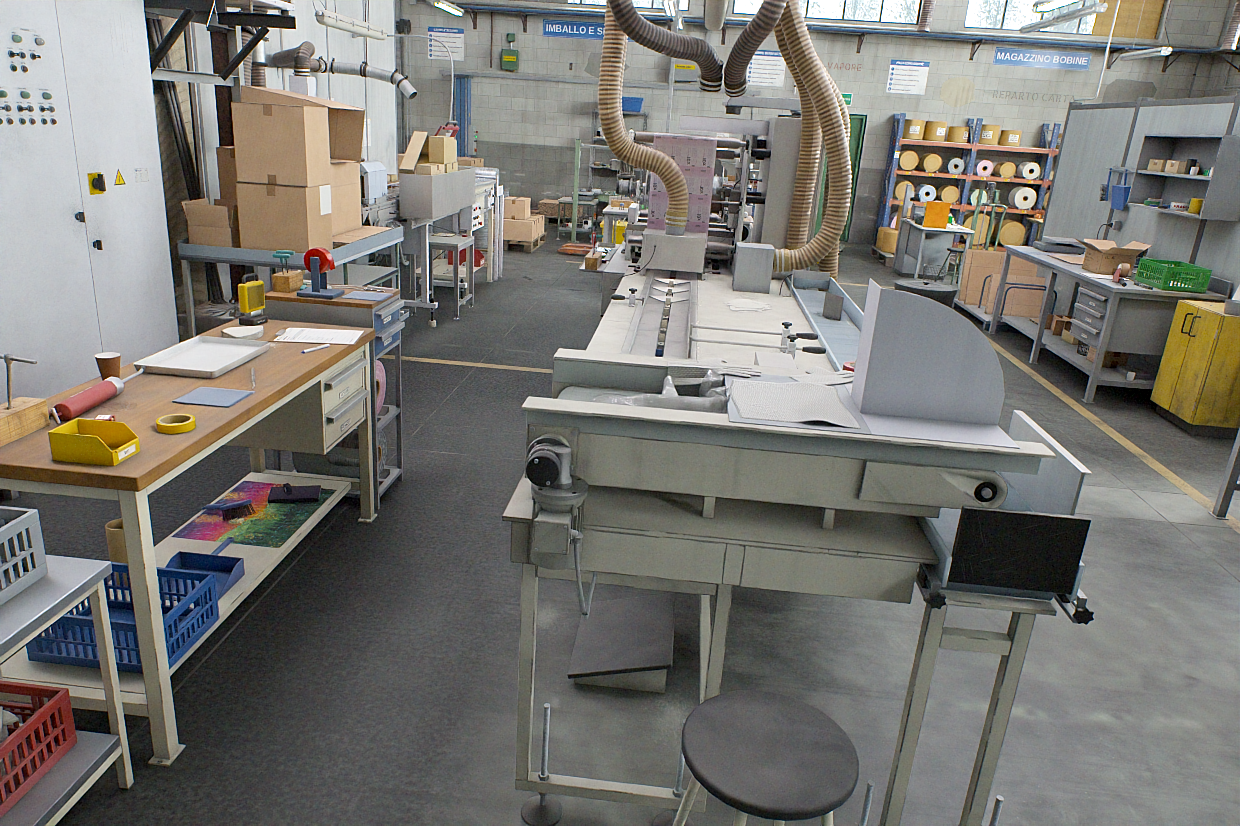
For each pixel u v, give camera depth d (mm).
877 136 14291
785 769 1538
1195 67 13478
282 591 3195
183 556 2947
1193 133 6618
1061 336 7638
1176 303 6085
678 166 4904
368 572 3364
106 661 2109
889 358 1827
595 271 5125
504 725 2576
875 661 3017
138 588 2173
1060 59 13670
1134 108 7555
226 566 2944
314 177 4773
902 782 1939
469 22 14307
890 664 3005
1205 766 2607
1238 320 5457
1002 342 8080
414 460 4460
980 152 14223
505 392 5644
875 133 14278
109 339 4252
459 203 7244
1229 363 5548
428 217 6537
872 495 1816
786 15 4147
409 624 3045
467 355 6436
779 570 1804
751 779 1509
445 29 14375
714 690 2071
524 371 6134
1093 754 2625
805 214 4792
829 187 4402
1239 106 6084
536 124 14733
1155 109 7204
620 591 3353
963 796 2420
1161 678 3033
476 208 7948
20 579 1893
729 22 13567
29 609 1851
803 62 4192
